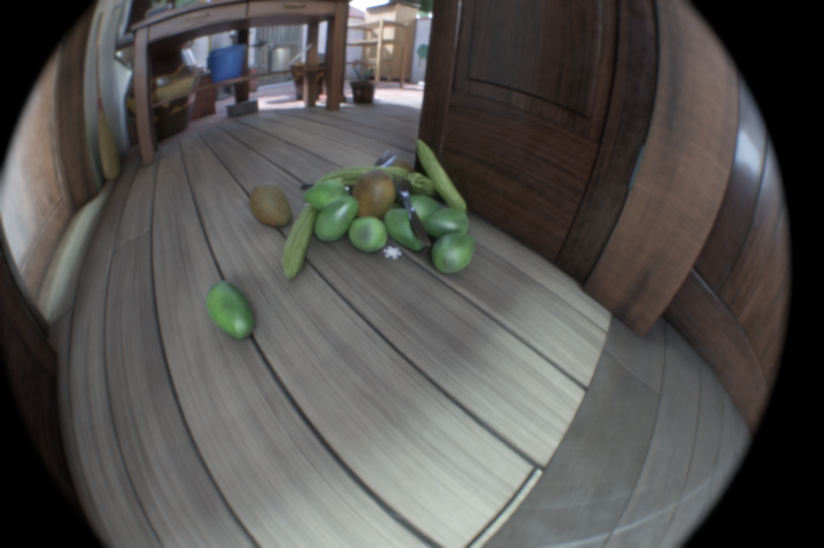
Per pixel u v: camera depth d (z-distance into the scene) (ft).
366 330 1.123
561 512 0.515
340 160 2.560
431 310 1.234
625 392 0.867
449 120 1.672
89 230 1.510
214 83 3.256
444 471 0.704
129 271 1.195
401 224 1.468
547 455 0.716
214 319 0.930
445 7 1.170
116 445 0.461
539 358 1.054
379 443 0.775
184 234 1.521
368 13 12.977
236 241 1.496
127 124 4.064
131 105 2.927
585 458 0.669
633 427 0.714
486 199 1.750
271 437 0.737
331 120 4.092
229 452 0.655
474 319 1.209
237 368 0.912
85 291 0.977
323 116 4.391
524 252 1.643
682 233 0.752
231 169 2.386
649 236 0.937
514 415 0.858
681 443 0.516
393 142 3.157
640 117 0.742
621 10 0.417
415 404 0.893
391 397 0.909
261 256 1.412
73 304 0.864
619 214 1.085
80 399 0.488
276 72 3.760
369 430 0.808
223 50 2.809
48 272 0.944
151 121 3.006
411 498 0.629
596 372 0.975
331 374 0.957
